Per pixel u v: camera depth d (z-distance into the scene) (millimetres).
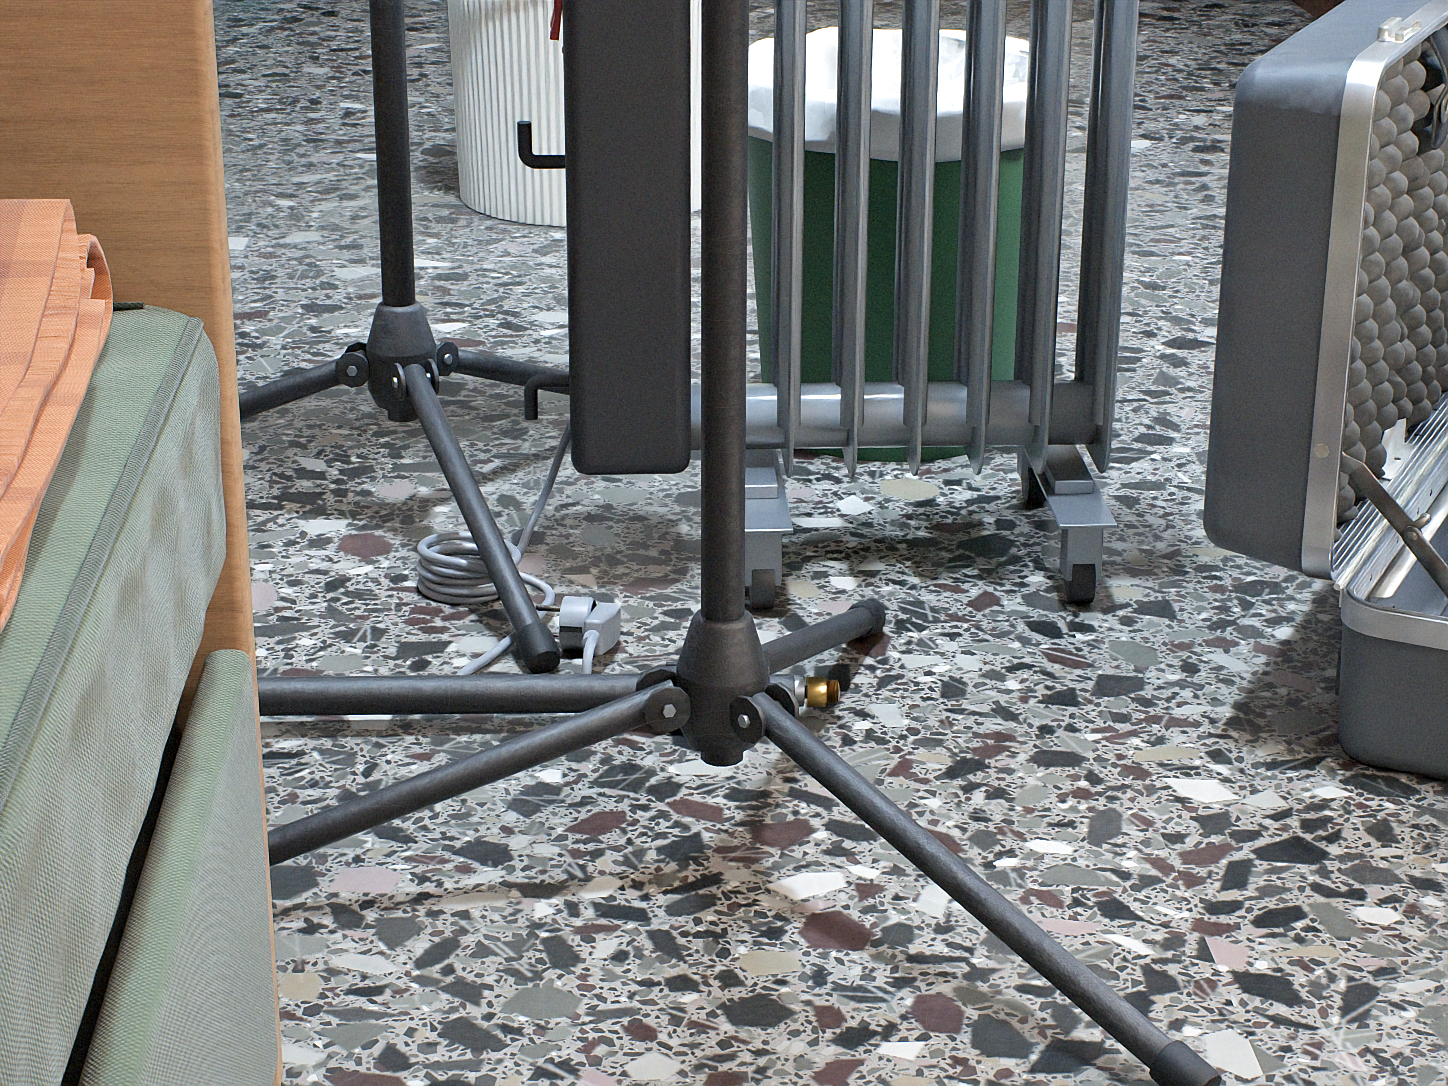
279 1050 1345
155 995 957
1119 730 1741
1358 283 1640
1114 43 1850
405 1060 1381
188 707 1258
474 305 2595
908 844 1443
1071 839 1604
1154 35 3811
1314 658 1847
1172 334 2522
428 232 2835
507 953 1479
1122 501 2120
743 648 1511
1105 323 1920
